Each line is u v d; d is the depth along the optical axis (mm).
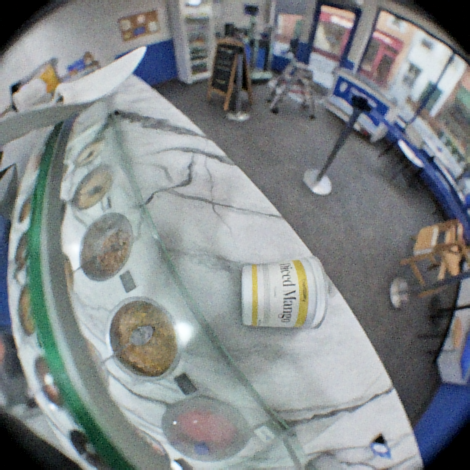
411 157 1308
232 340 277
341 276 1221
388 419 163
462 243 560
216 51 1493
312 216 1421
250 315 219
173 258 333
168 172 418
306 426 198
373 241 1343
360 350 258
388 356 922
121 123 540
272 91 2046
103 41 1135
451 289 1084
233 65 1484
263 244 347
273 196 1488
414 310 1058
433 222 1484
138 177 414
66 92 73
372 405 196
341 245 1323
